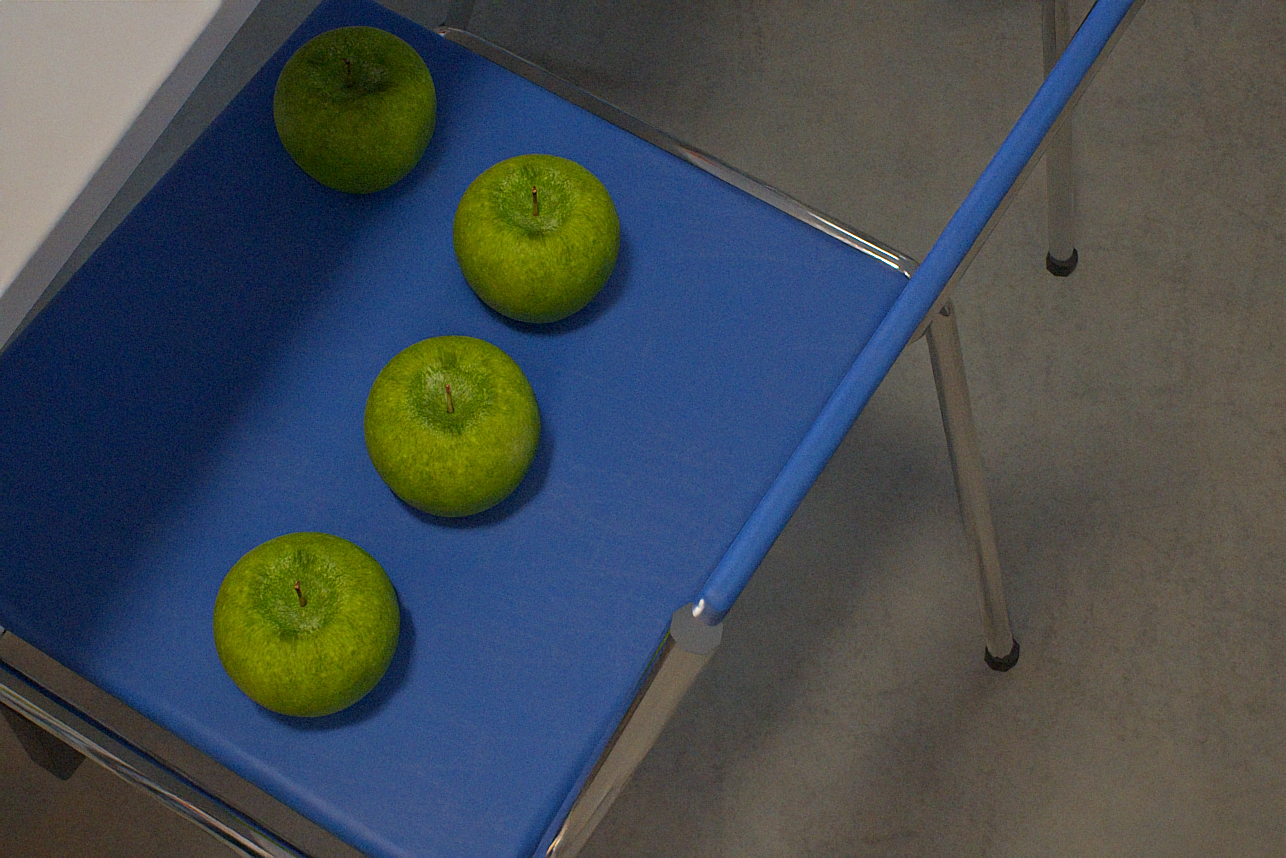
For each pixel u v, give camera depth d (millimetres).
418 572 1014
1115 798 1437
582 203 1030
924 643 1488
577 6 1752
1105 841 1423
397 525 1026
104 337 1072
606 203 1039
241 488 1033
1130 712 1467
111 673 987
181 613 1001
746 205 1120
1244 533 1535
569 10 1750
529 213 1041
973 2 1764
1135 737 1459
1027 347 1606
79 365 1064
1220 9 1767
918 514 1536
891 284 1098
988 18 1757
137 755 990
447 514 998
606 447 1049
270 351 1070
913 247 1647
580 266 1025
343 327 1078
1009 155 702
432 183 1121
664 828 1420
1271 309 1627
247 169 1123
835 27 1748
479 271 1030
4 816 1413
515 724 979
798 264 1103
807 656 1481
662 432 1053
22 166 761
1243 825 1431
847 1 1761
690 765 1441
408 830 953
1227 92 1726
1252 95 1725
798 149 1688
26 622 998
